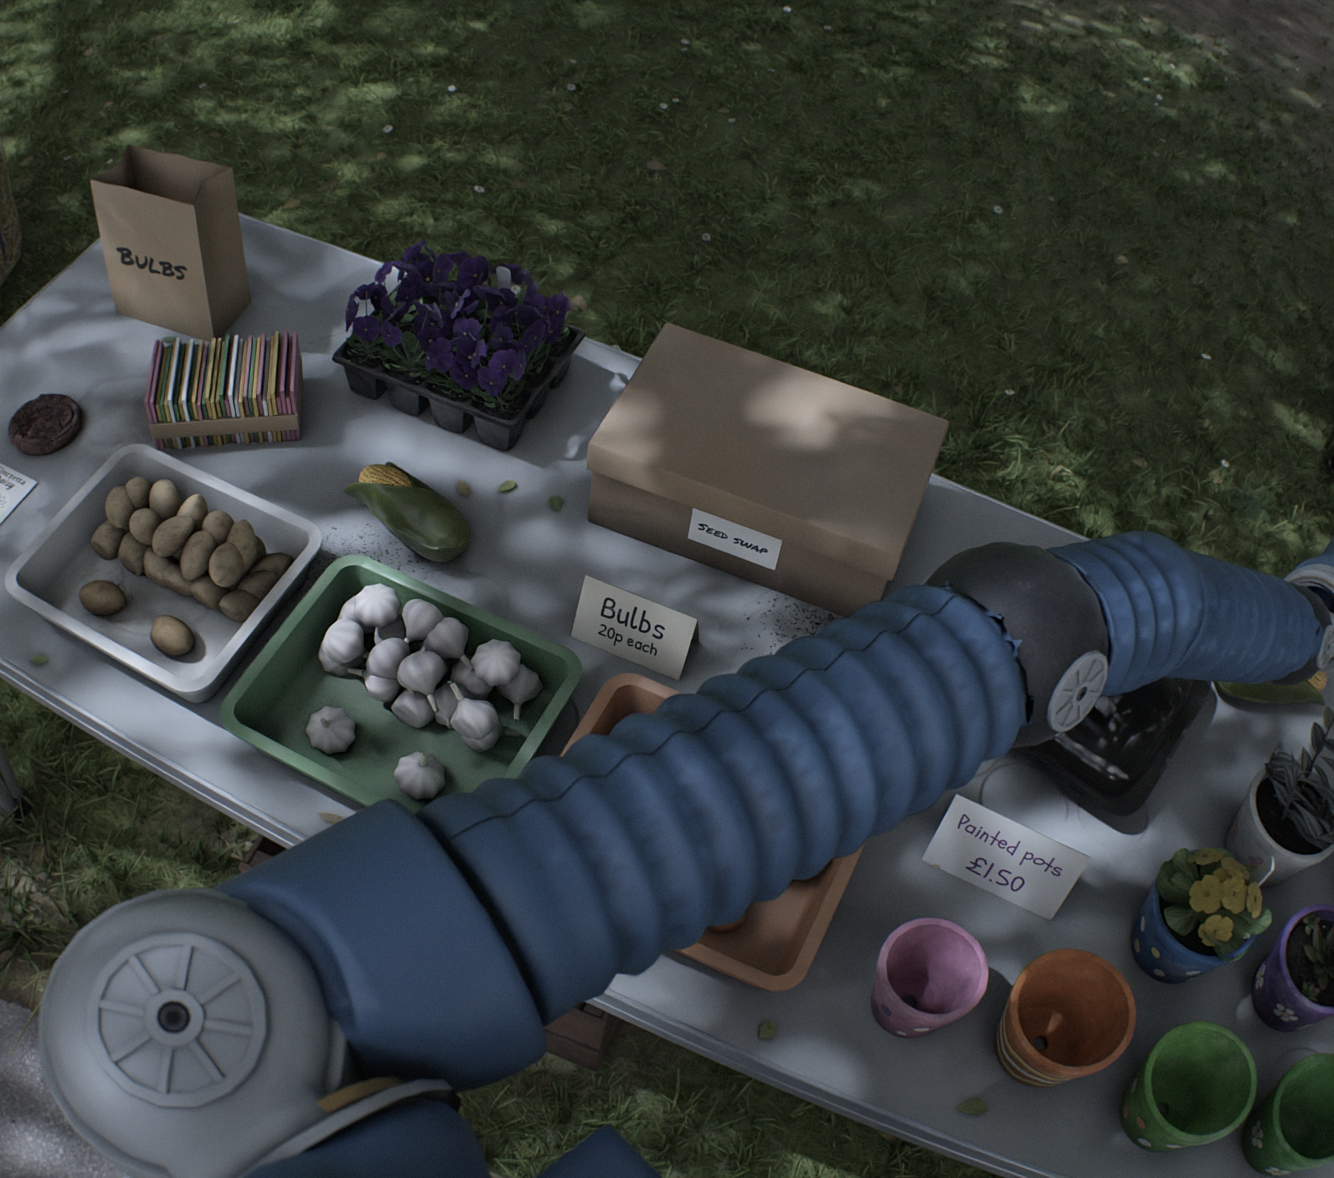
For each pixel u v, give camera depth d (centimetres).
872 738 58.7
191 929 46.4
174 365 134.5
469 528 128.7
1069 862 108.0
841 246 281.9
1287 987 98.7
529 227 276.9
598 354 151.0
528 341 133.8
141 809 185.5
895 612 63.8
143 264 141.8
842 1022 104.2
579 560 132.1
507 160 292.2
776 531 124.7
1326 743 108.3
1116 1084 101.3
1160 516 240.1
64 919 172.7
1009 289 278.6
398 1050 46.7
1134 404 259.3
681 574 132.1
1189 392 263.8
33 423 136.4
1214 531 239.1
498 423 135.4
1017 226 294.2
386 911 47.4
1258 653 83.1
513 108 306.4
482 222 276.9
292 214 274.7
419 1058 47.4
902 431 130.9
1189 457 251.2
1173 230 302.1
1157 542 74.8
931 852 113.4
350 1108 42.2
